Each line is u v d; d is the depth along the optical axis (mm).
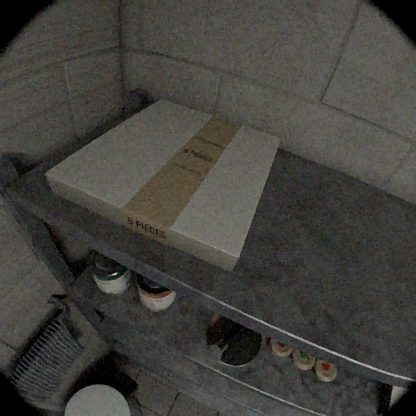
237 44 450
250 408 762
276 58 440
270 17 396
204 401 1339
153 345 862
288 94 477
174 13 451
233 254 274
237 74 490
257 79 481
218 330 593
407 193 496
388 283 328
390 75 375
